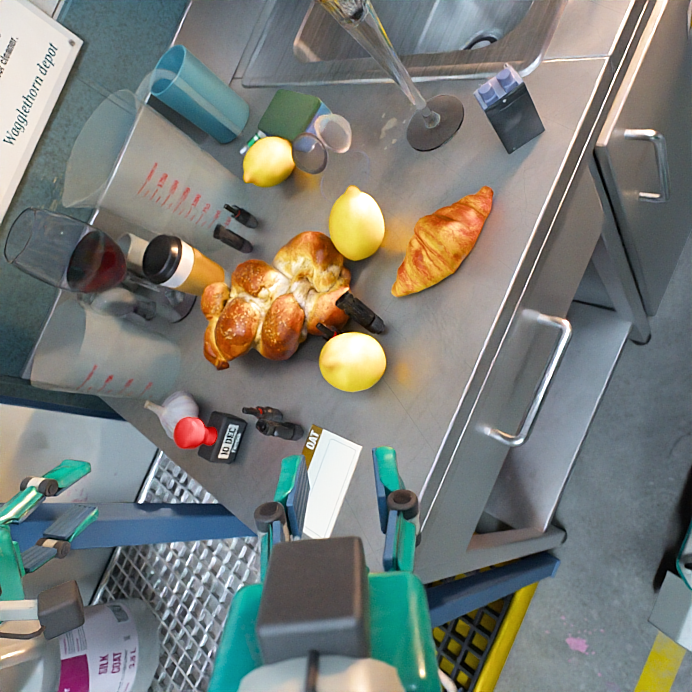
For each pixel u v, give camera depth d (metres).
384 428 0.493
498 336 0.468
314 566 0.160
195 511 0.617
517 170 0.485
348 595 0.148
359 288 0.559
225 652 0.159
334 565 0.160
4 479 0.733
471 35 0.866
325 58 0.803
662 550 1.046
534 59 0.503
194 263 0.629
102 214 0.753
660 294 1.022
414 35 0.923
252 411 0.538
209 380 0.664
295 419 0.561
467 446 0.515
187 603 0.783
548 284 0.544
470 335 0.467
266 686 0.140
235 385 0.632
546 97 0.488
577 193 0.525
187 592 0.783
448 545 0.562
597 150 0.564
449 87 0.562
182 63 0.678
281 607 0.147
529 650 1.135
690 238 1.172
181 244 0.617
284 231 0.658
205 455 0.572
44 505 0.490
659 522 1.062
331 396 0.541
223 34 0.805
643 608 1.039
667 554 1.040
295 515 0.247
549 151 0.471
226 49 0.816
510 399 0.565
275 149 0.636
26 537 0.459
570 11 0.499
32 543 0.465
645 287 0.911
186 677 0.734
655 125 0.657
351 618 0.141
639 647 1.025
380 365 0.477
